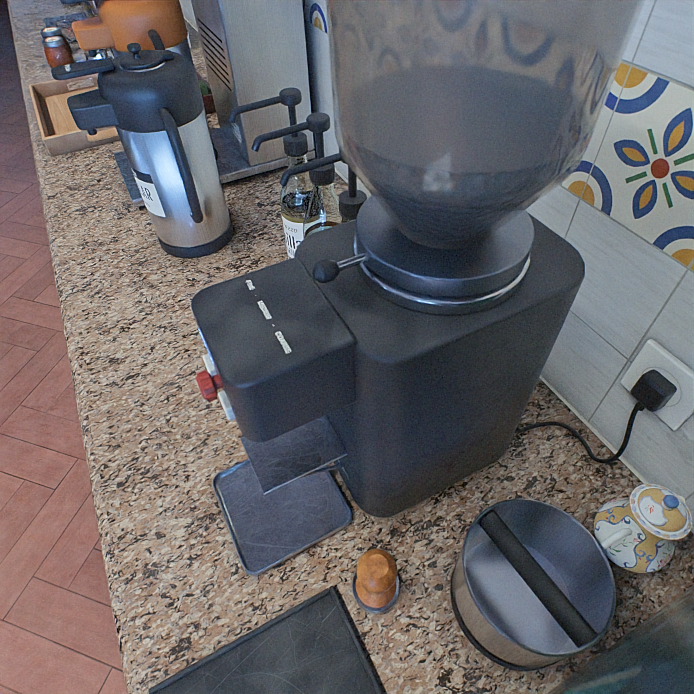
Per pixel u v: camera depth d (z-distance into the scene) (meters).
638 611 0.560
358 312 0.415
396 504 0.600
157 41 0.923
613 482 0.663
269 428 0.414
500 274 0.390
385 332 0.399
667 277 0.524
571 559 0.549
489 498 0.653
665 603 0.565
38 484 1.671
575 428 0.720
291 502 0.653
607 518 0.577
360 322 0.407
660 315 0.548
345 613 0.557
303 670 0.525
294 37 1.028
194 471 0.690
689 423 0.566
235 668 0.528
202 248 0.995
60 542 1.539
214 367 0.419
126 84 0.757
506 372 0.486
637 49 0.466
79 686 1.288
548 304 0.429
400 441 0.480
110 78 0.765
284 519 0.638
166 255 1.016
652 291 0.546
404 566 0.599
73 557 1.507
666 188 0.489
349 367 0.408
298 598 0.578
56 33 1.770
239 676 0.523
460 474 0.638
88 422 0.749
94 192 1.186
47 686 1.289
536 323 0.443
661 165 0.485
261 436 0.418
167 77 0.770
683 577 0.582
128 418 0.751
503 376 0.489
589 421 0.720
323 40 1.033
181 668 0.534
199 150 0.872
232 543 0.622
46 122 1.433
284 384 0.382
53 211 1.135
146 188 0.898
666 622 0.380
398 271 0.394
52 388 1.943
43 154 1.320
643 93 0.475
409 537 0.622
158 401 0.771
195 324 0.881
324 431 0.585
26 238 2.615
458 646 0.541
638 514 0.526
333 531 0.618
